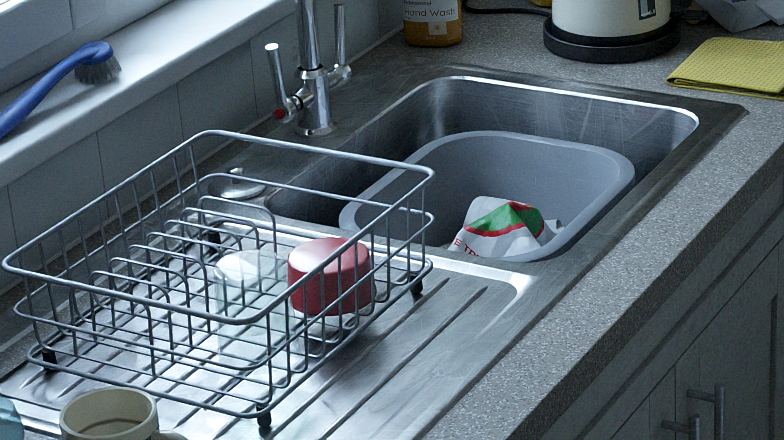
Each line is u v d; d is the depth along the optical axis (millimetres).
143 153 2231
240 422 1796
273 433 1771
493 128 2515
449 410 1783
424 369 1860
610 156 2360
